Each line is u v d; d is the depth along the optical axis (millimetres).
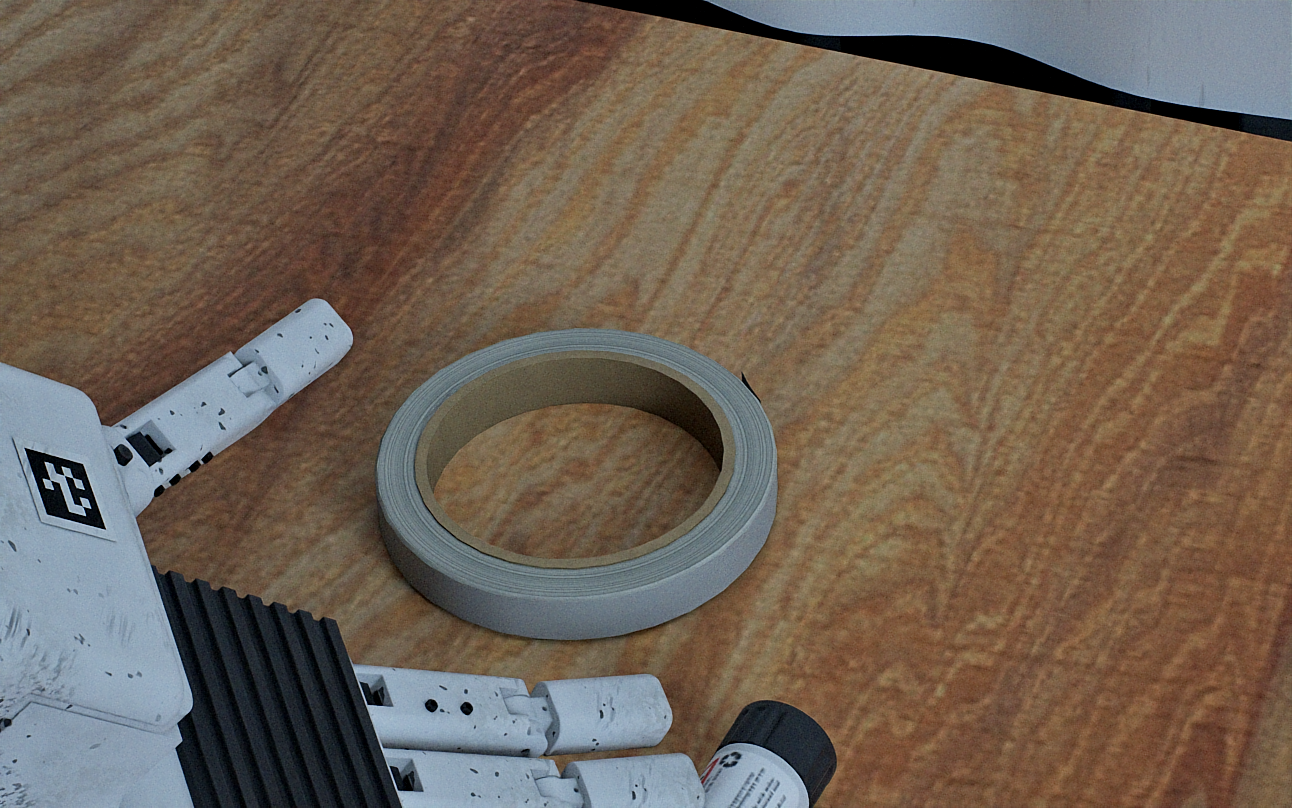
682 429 912
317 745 656
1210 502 883
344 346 757
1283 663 838
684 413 908
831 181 991
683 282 958
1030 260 960
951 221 975
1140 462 895
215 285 965
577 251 971
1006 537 876
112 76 1044
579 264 966
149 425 701
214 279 967
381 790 662
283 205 992
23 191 1002
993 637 849
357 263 970
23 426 569
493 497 894
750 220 978
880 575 867
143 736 566
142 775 574
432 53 1047
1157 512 881
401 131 1017
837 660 845
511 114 1021
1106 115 1010
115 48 1055
